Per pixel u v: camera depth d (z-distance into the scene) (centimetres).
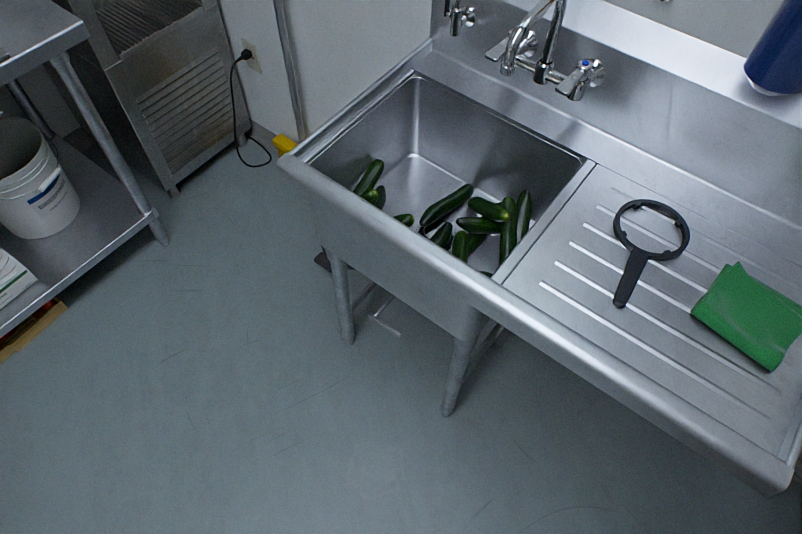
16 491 157.7
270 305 191.5
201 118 202.1
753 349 89.0
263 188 219.9
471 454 165.3
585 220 105.0
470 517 155.9
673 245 101.9
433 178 144.4
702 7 94.5
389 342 184.7
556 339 88.2
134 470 161.3
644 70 102.6
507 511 156.9
